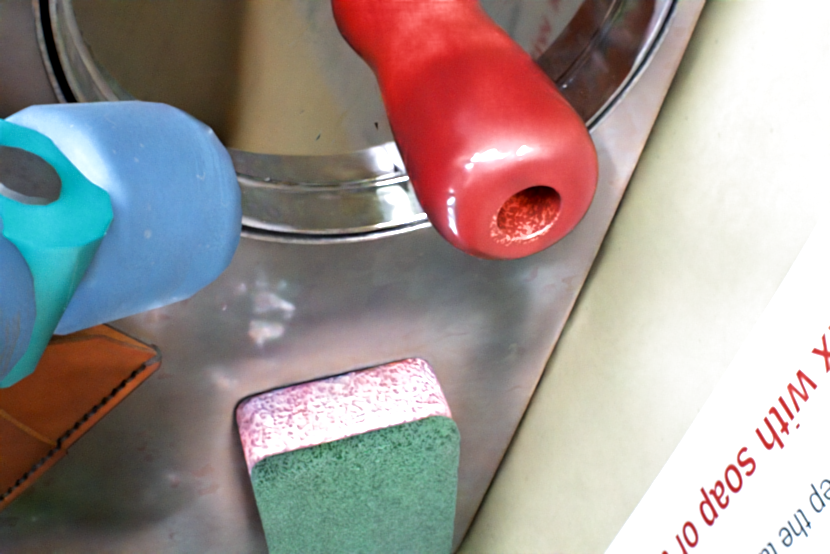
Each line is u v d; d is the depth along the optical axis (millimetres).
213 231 75
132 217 66
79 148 65
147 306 74
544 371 354
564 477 344
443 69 150
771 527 234
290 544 313
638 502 299
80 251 59
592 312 320
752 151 241
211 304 269
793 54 223
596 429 322
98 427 292
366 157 242
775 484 233
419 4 165
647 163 285
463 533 416
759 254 241
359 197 245
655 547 284
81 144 66
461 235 146
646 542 289
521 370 338
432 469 304
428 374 308
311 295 279
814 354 218
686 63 264
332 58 218
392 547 335
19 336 56
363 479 296
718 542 255
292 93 222
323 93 224
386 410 297
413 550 342
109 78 204
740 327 250
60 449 284
